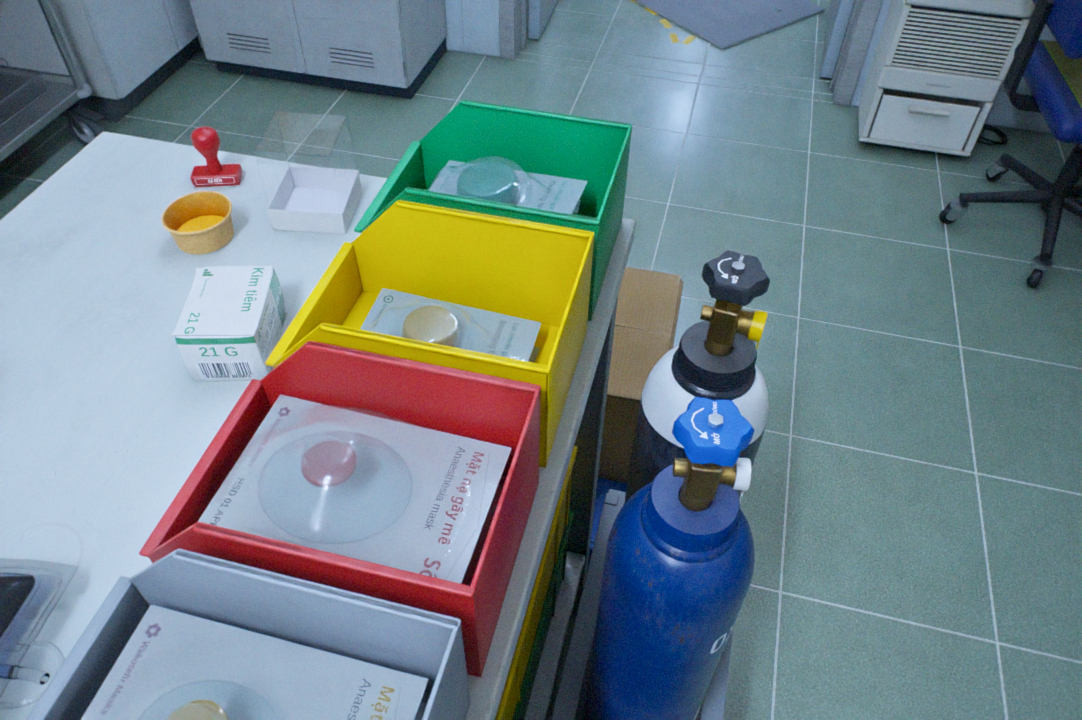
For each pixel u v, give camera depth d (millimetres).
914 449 1851
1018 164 2434
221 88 2913
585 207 941
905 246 2346
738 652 1526
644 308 1589
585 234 729
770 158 2645
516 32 3026
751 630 1555
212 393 762
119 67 2631
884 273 2264
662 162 2623
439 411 653
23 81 2557
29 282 864
